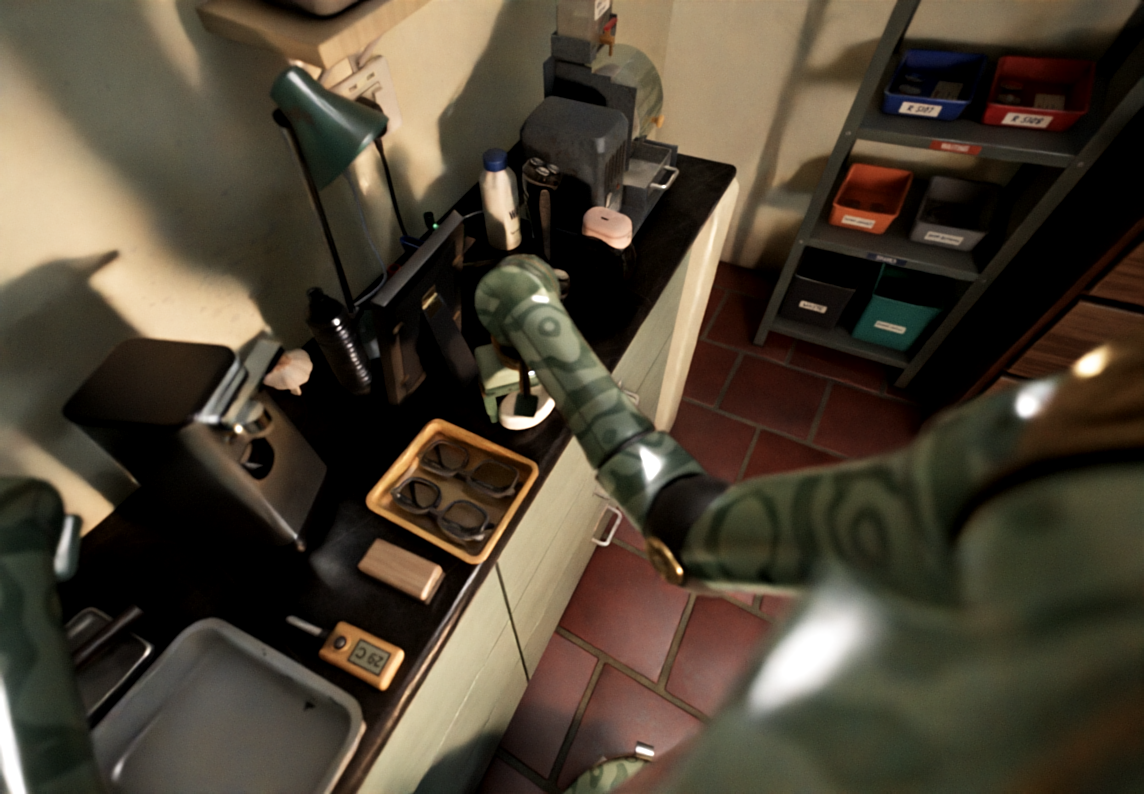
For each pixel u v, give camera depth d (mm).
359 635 585
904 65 1431
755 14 1578
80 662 575
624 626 1368
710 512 385
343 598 625
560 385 515
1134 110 1122
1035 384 226
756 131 1770
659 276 917
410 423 761
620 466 470
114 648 609
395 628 604
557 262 949
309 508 657
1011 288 1495
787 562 316
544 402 741
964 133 1274
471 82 983
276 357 531
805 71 1611
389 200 904
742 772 130
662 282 913
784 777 128
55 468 633
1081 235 1261
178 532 683
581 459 909
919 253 1480
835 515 279
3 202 521
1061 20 1353
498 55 1024
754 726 136
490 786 1203
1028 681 125
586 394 502
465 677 770
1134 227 1080
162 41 577
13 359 566
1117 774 83
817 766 128
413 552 652
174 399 478
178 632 616
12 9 489
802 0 1515
